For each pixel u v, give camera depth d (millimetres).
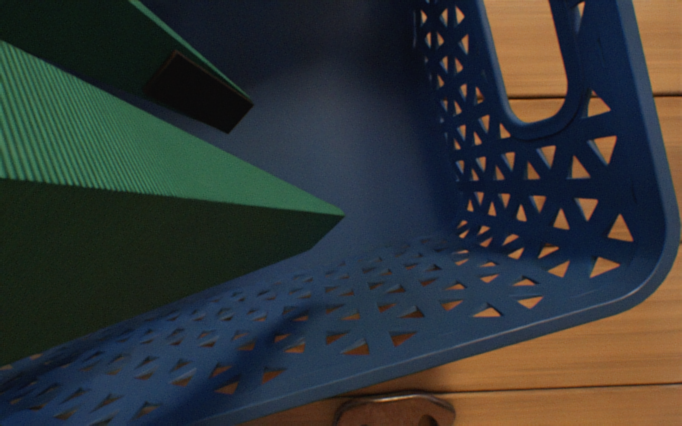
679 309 197
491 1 186
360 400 190
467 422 197
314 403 194
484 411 197
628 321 196
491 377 196
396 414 189
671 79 190
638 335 197
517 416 197
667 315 197
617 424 199
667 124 191
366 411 188
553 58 188
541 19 187
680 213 194
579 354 196
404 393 192
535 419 198
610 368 197
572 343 196
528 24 187
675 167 193
